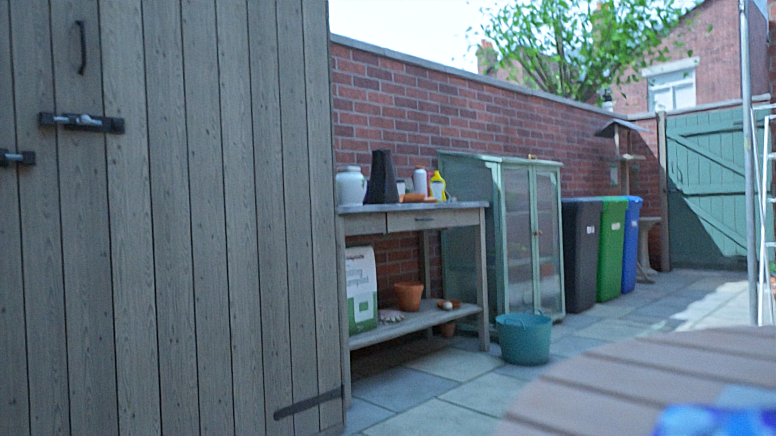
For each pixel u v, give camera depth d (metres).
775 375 0.375
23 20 1.208
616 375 0.387
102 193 1.321
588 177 5.060
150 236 1.405
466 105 3.598
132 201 1.373
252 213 1.632
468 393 2.232
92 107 1.308
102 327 1.315
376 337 2.266
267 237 1.670
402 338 3.073
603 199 3.976
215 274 1.538
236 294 1.586
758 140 4.979
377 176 2.356
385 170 2.304
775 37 2.824
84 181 1.292
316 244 1.813
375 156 2.375
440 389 2.295
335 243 1.881
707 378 0.381
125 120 1.364
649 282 4.905
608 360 0.424
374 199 2.349
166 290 1.433
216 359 1.535
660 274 5.482
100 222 1.316
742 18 2.834
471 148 3.631
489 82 3.779
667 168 5.579
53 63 1.250
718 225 5.233
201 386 1.500
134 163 1.378
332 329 1.858
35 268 1.214
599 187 5.250
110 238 1.334
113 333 1.347
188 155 1.486
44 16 1.238
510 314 2.828
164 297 1.429
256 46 1.655
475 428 1.881
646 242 5.452
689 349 0.446
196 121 1.505
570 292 3.711
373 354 2.890
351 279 2.313
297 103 1.766
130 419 1.359
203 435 1.502
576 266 3.666
